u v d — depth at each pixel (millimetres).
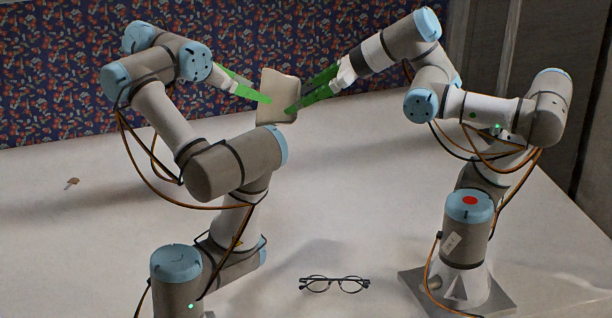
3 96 2414
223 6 2464
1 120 2447
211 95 2596
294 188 2393
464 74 3295
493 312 2046
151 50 1725
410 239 2253
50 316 2033
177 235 2245
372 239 2250
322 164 2474
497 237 2266
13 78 2396
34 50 2373
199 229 2264
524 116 1834
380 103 2703
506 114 1846
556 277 2164
